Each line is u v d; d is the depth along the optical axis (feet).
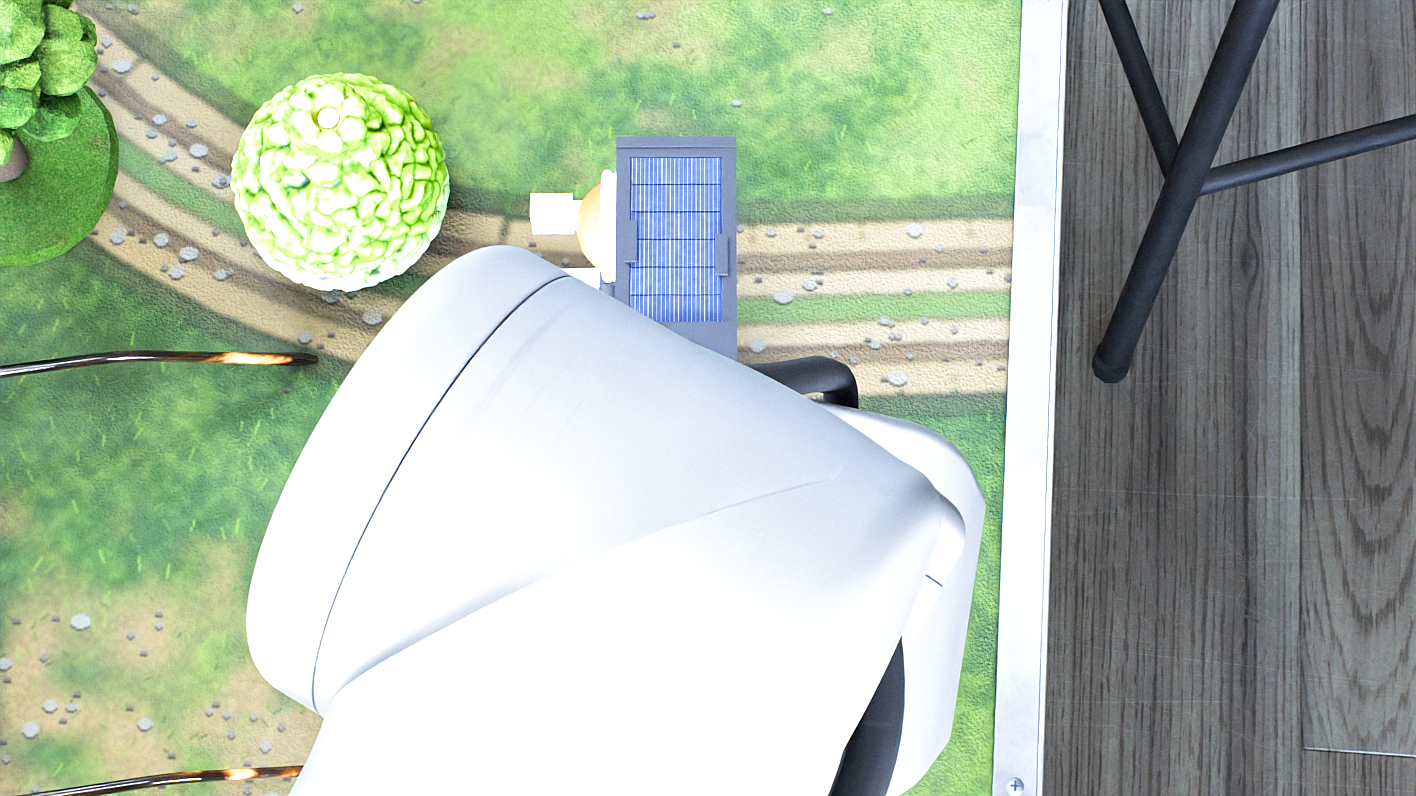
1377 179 6.399
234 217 3.155
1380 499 6.137
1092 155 6.423
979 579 3.007
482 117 3.197
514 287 1.145
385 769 1.097
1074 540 6.108
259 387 3.086
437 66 3.219
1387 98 6.469
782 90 3.207
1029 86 3.203
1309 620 6.045
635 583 1.071
